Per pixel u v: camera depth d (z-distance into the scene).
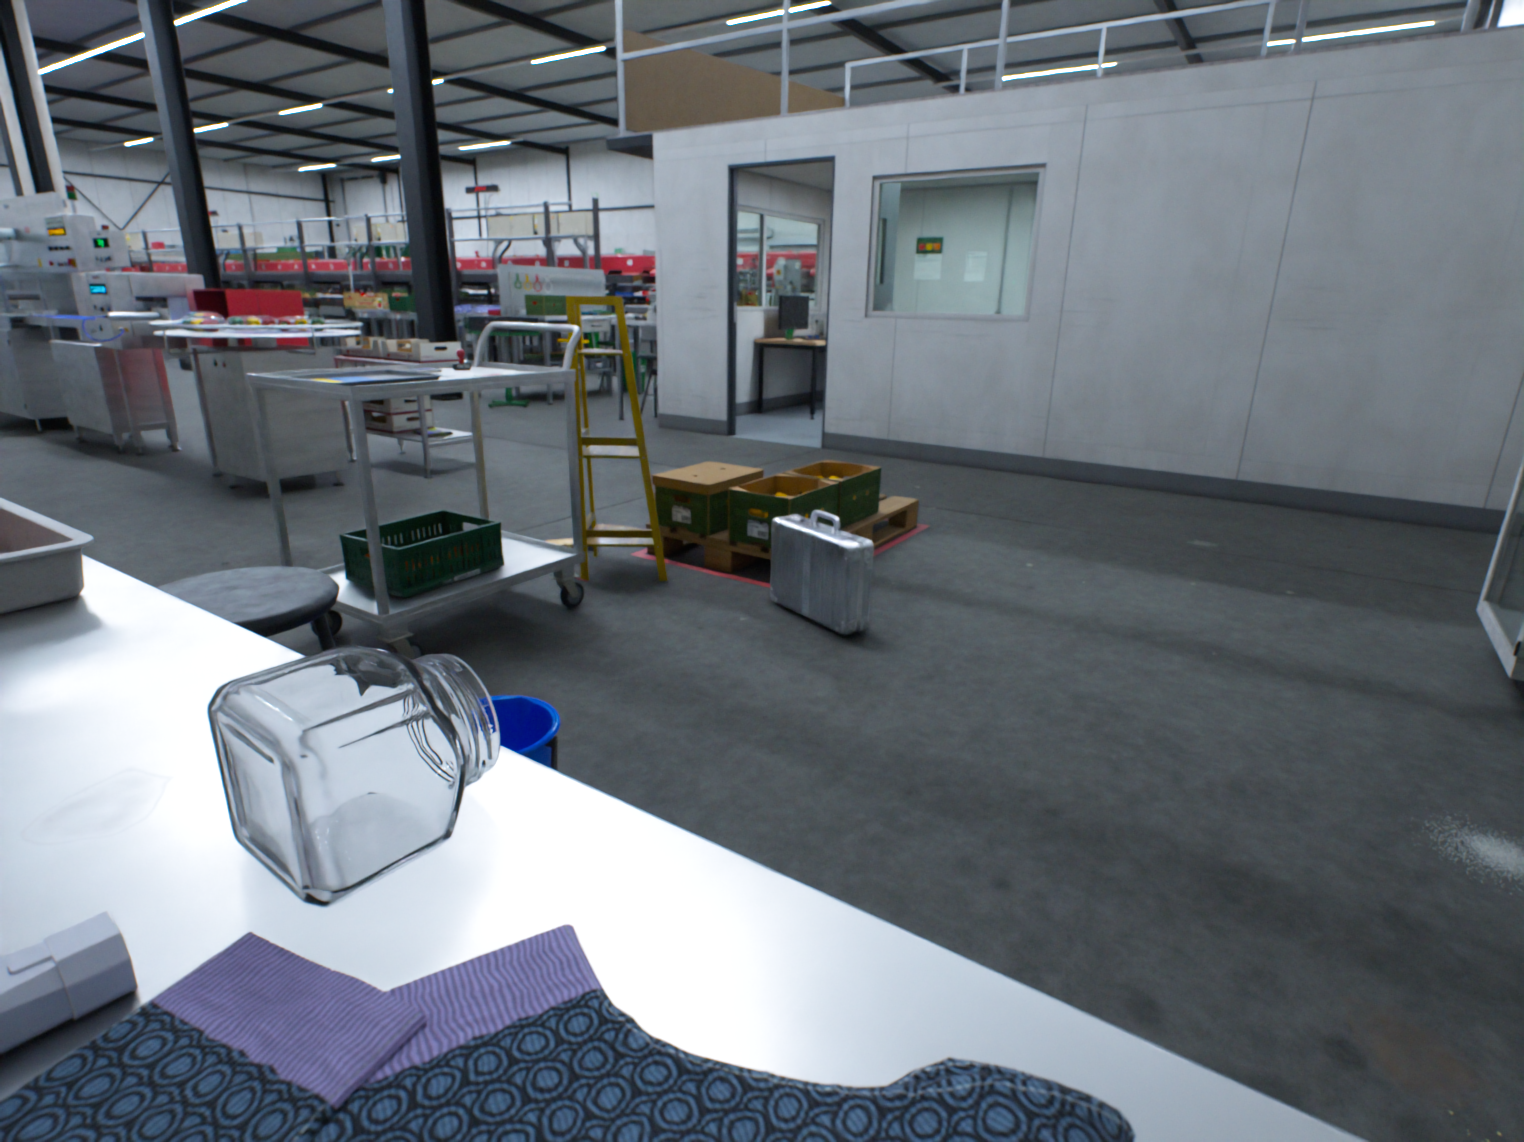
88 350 5.521
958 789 1.942
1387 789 1.975
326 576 1.457
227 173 32.116
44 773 0.395
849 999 0.276
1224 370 4.787
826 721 2.245
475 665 2.546
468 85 18.934
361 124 24.759
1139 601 3.206
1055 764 2.056
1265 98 4.371
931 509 4.578
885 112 5.512
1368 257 4.298
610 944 0.297
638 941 0.299
